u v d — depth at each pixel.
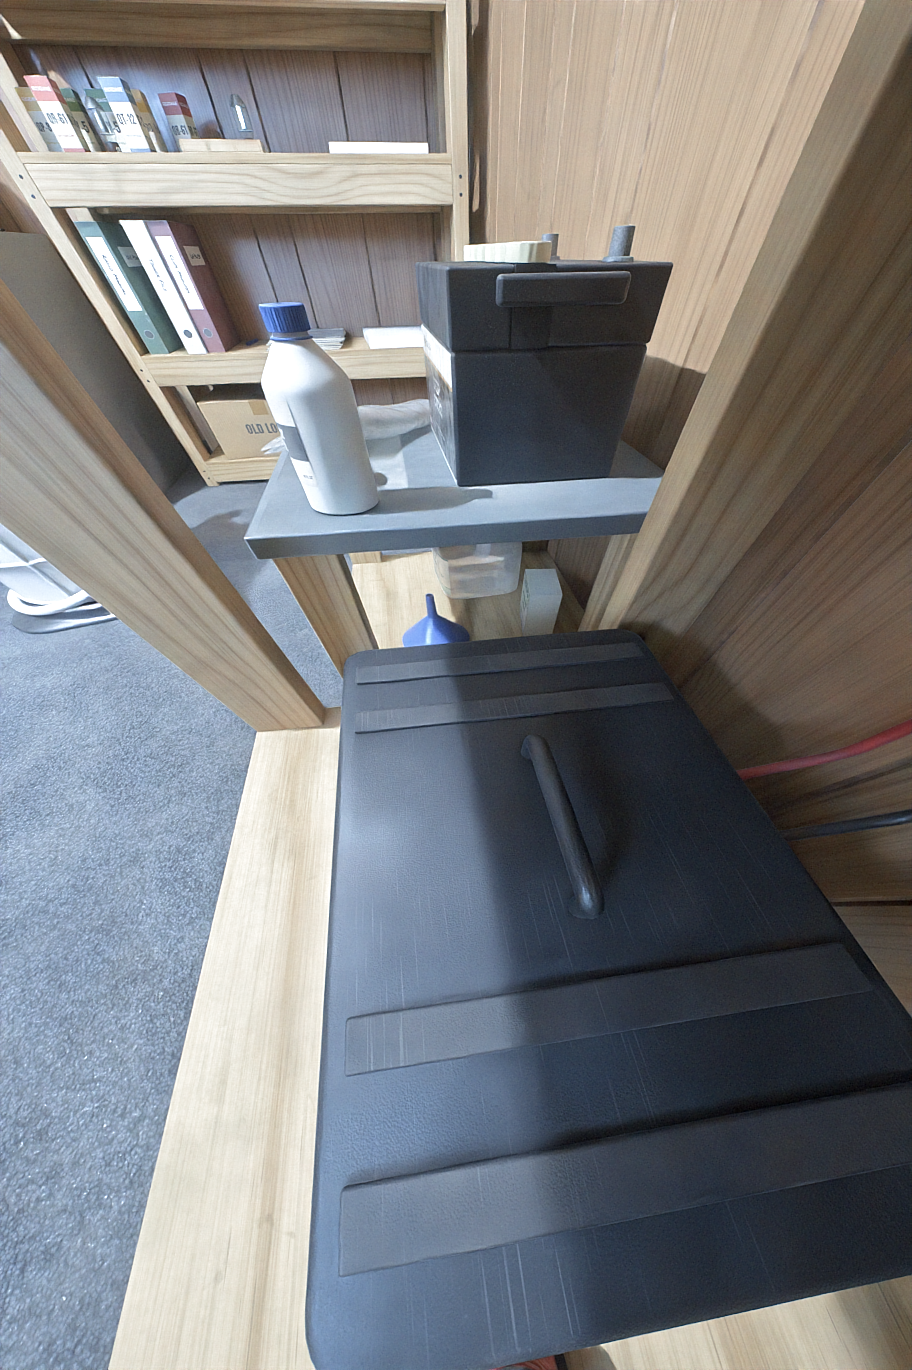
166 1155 0.294
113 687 0.813
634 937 0.216
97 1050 0.441
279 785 0.499
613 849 0.247
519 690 0.338
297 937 0.387
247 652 0.400
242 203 0.948
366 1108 0.173
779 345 0.222
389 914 0.224
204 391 1.490
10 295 0.190
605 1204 0.153
